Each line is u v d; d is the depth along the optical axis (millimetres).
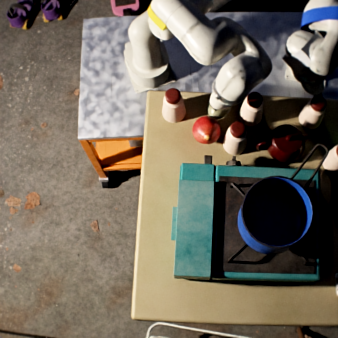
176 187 1334
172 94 1346
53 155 2130
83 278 1988
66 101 2196
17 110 2191
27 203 2073
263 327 1922
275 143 1304
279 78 1633
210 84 1631
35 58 2260
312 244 1209
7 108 2195
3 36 2300
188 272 1186
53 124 2168
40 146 2142
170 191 1332
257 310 1244
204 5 1216
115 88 1634
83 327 1935
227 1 2321
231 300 1252
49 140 2149
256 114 1316
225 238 1218
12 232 2043
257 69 1092
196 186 1242
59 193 2084
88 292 1973
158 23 1144
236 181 1256
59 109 2187
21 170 2115
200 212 1224
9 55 2269
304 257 1168
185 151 1360
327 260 1273
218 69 1645
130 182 2091
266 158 1351
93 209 2063
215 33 1094
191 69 1647
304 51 1091
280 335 1911
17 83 2228
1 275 1995
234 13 1704
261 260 1202
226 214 1234
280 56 1655
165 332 1925
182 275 1184
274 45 1667
